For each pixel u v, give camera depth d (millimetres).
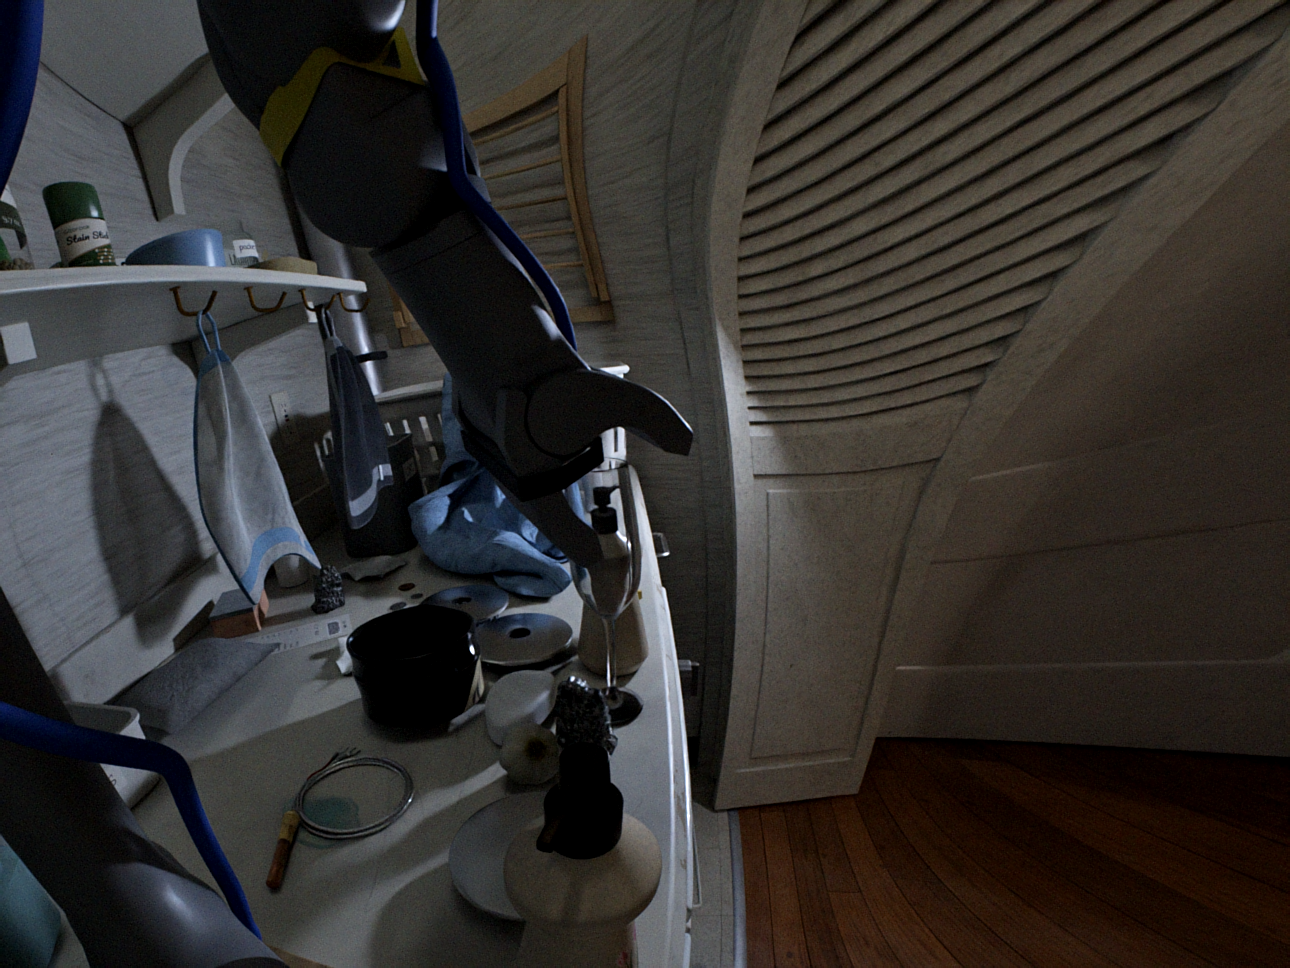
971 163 727
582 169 950
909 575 962
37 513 679
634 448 1280
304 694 678
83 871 186
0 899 351
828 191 748
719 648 1387
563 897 210
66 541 724
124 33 590
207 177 900
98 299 427
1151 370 945
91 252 422
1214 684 1124
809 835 1229
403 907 384
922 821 1131
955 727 1289
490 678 611
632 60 870
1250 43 692
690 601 1410
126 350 779
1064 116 709
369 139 180
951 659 1221
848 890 1049
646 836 224
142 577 853
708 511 1232
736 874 1234
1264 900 962
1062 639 1139
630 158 924
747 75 717
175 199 776
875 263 772
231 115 952
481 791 466
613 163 937
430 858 418
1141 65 698
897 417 850
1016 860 1024
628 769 440
